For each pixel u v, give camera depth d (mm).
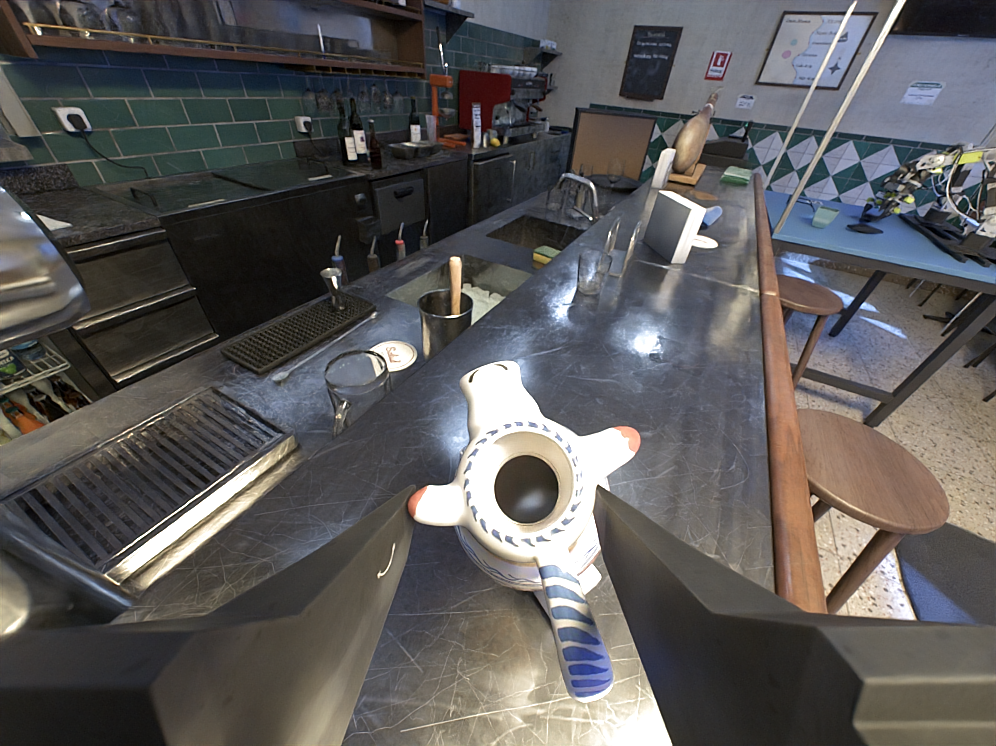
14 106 1196
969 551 1454
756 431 446
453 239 1278
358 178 1893
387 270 1049
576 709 237
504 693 240
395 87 2545
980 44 2742
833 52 3093
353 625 79
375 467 367
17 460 504
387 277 1015
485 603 280
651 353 560
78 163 1413
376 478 357
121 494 473
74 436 541
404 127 2737
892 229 1928
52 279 189
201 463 517
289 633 59
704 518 350
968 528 1544
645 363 538
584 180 1216
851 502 738
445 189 2523
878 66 3023
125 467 477
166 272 1313
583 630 89
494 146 2922
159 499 447
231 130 1804
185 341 1444
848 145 3336
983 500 1662
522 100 3281
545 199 1787
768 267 870
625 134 2811
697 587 68
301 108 2053
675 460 402
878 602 1286
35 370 1444
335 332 794
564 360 530
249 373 674
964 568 1399
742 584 69
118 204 1303
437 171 2387
